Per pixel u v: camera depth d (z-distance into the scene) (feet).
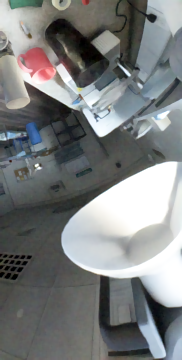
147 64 2.042
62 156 11.504
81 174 9.524
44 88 2.083
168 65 0.759
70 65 0.965
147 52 1.873
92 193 6.966
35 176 11.103
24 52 1.443
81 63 0.890
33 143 9.719
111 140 10.894
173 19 0.456
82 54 0.929
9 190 10.311
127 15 1.836
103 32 1.663
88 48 0.959
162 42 1.400
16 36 1.281
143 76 2.411
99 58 0.869
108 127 3.162
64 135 12.545
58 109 11.727
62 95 2.553
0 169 11.982
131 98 3.360
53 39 1.205
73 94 2.767
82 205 5.300
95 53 0.914
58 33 1.182
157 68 1.970
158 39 1.457
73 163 10.838
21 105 0.808
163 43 1.388
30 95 7.951
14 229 3.668
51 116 12.398
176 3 0.452
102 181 8.015
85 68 0.851
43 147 12.452
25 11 1.163
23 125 11.284
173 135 2.048
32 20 1.246
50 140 12.766
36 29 1.324
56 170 10.441
